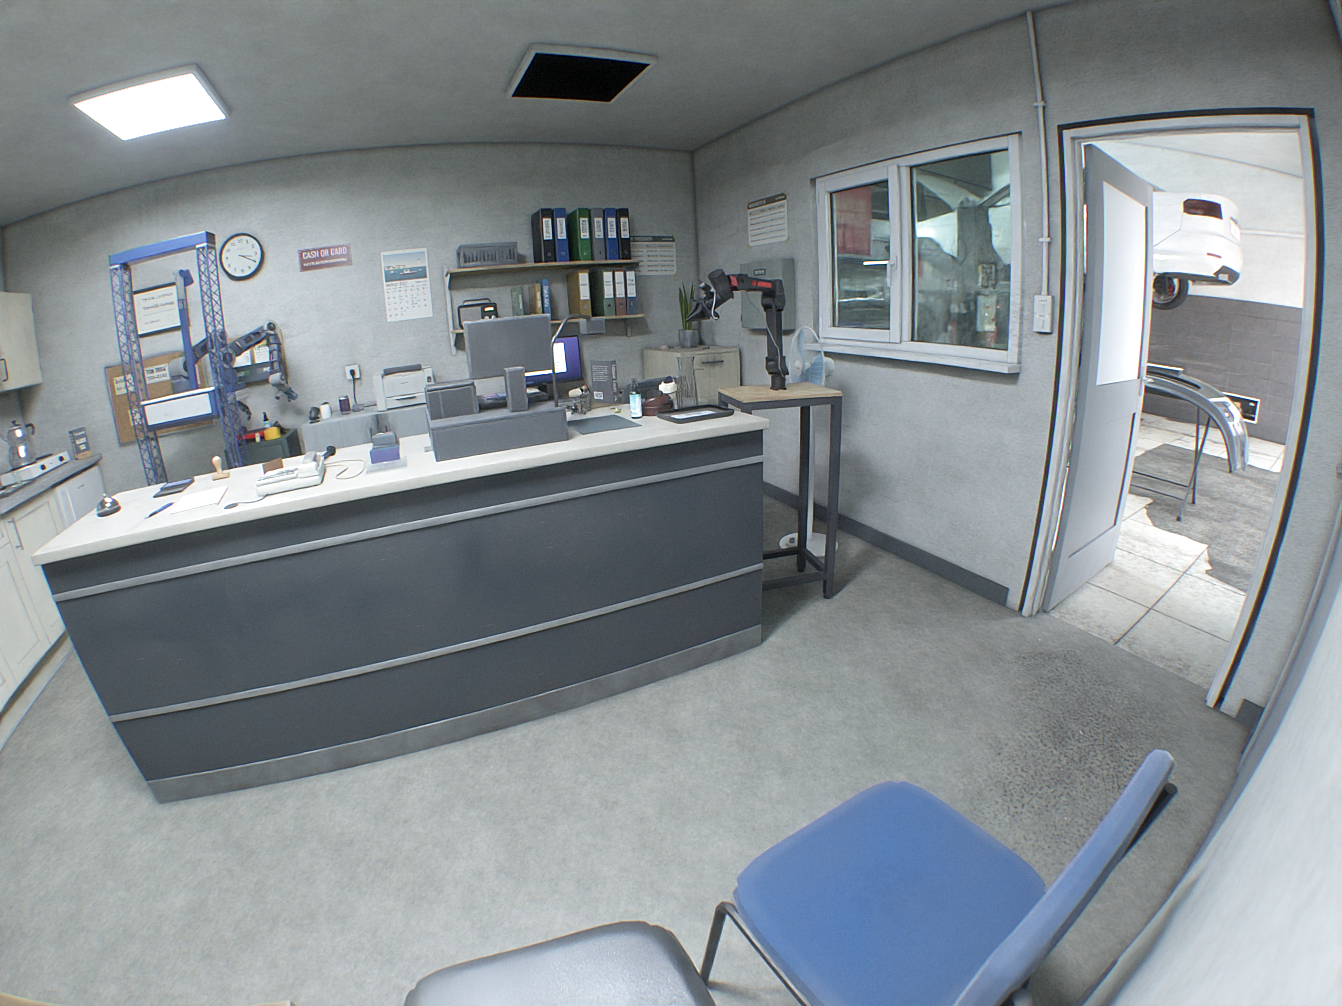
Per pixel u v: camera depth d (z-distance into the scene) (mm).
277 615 1341
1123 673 1715
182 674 1232
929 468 2589
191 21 1091
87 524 1160
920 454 2626
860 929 652
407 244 3208
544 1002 566
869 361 2813
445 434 1546
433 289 3366
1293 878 124
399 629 1520
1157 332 6043
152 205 2358
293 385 3111
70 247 2139
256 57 1490
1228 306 5022
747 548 2024
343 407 3074
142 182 2257
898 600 2437
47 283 2112
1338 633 331
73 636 1044
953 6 1559
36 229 1965
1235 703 1339
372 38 1629
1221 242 3529
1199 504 3204
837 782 1475
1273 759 422
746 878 760
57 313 2202
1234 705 1342
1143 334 2132
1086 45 1354
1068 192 1636
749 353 3792
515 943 1024
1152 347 6163
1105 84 1359
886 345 2707
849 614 2361
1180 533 2793
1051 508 2026
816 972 593
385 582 1469
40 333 2166
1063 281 1796
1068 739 1473
